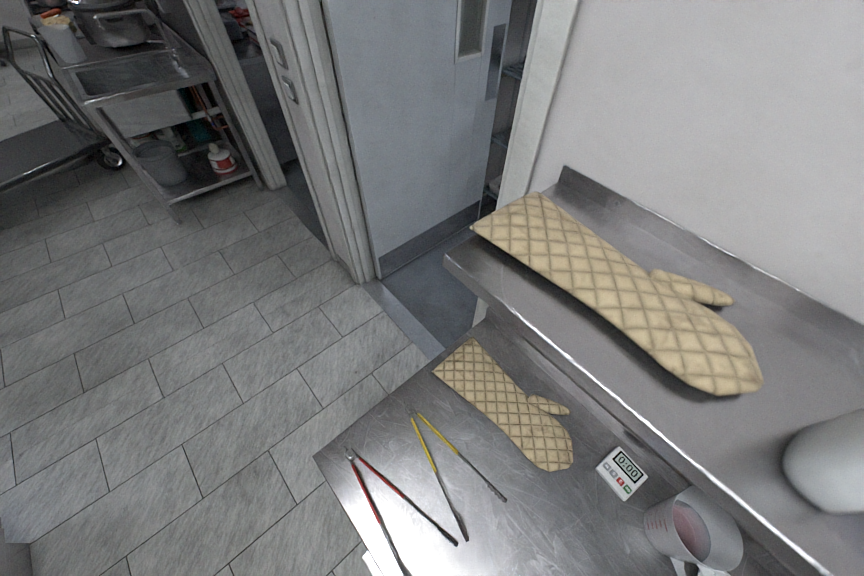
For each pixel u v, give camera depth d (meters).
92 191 2.748
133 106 2.029
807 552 0.299
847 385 0.400
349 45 1.230
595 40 0.473
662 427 0.362
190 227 2.530
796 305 0.454
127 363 1.854
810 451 0.318
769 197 0.419
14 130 3.273
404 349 1.966
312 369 1.870
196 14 1.887
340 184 1.639
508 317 0.464
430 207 2.158
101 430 1.639
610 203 0.581
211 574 1.329
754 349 0.426
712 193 0.462
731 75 0.388
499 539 0.712
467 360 0.936
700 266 0.513
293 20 1.112
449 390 0.908
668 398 0.382
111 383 1.783
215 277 2.245
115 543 1.378
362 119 1.449
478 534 0.716
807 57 0.340
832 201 0.379
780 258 0.442
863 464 0.274
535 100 0.575
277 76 1.430
